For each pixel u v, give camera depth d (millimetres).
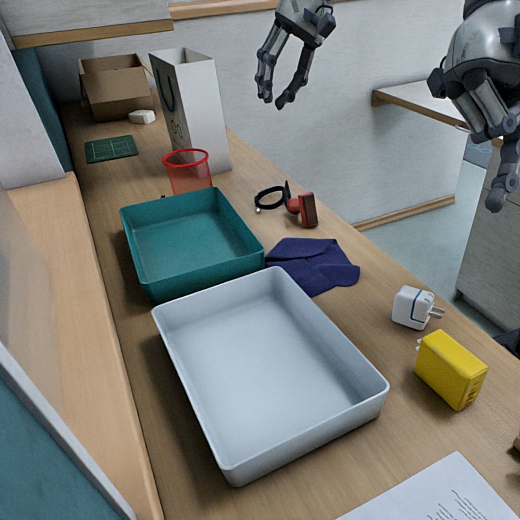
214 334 557
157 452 432
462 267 1839
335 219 778
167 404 478
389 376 493
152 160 1044
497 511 370
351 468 409
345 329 556
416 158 2380
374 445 427
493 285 1711
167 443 440
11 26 613
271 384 489
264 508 384
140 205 753
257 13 1596
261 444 430
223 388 487
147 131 1216
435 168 2492
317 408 460
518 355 1344
